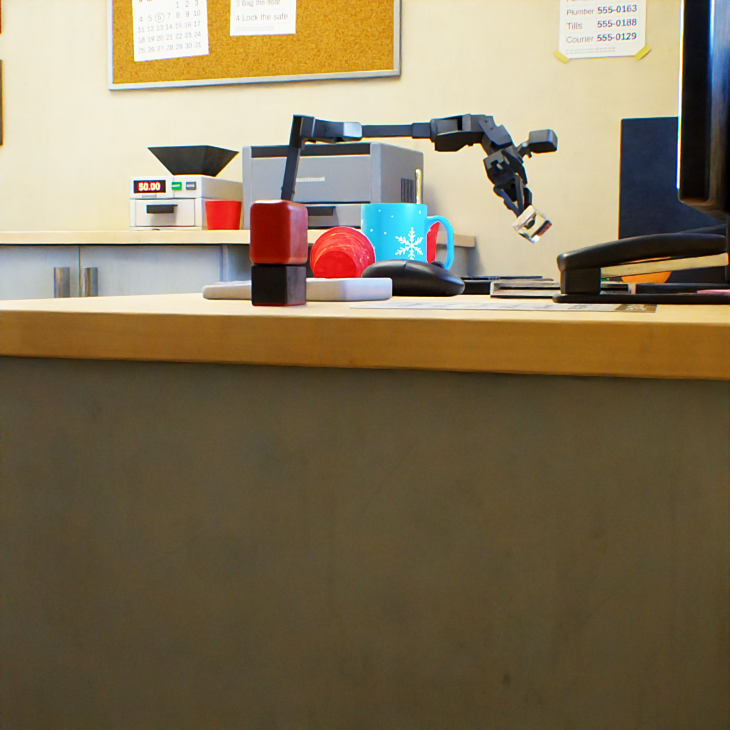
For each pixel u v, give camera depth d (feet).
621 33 10.199
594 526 2.321
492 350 2.297
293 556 2.532
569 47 10.349
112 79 11.769
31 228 12.233
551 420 2.335
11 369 2.731
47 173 12.130
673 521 2.271
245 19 11.274
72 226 12.075
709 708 2.272
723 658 2.257
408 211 5.623
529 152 7.364
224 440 2.568
